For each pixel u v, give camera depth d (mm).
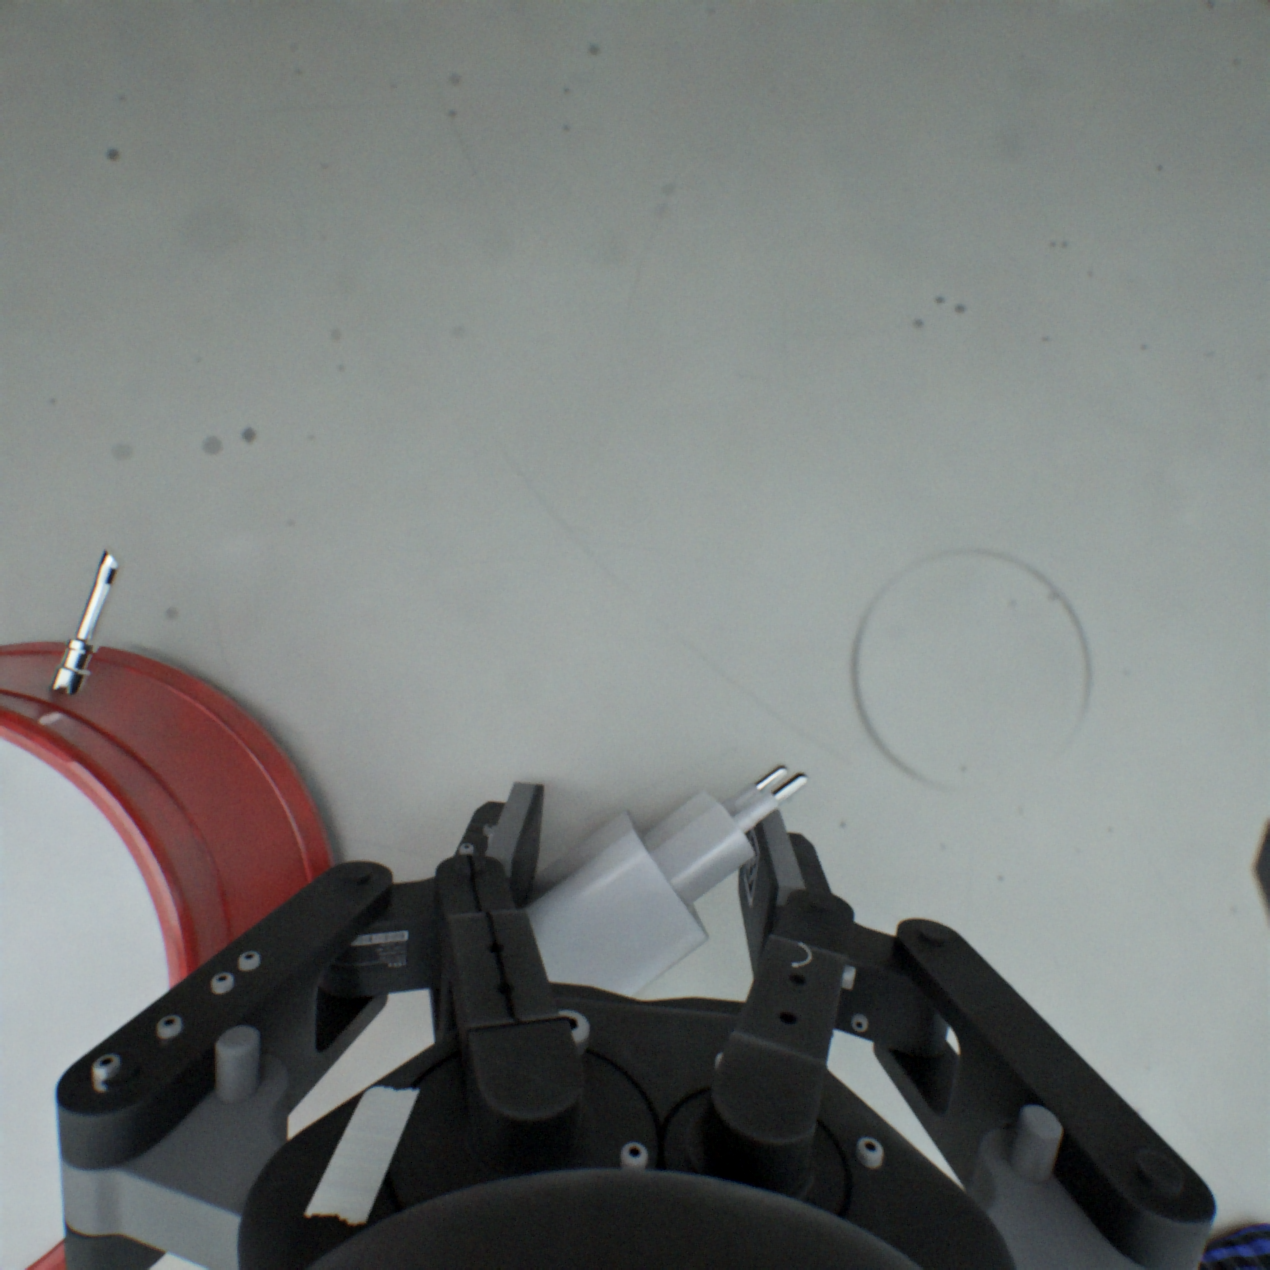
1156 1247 95
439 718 206
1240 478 223
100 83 212
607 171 218
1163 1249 95
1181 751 217
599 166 218
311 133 214
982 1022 124
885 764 212
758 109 222
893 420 218
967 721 214
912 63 225
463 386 212
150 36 213
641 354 215
